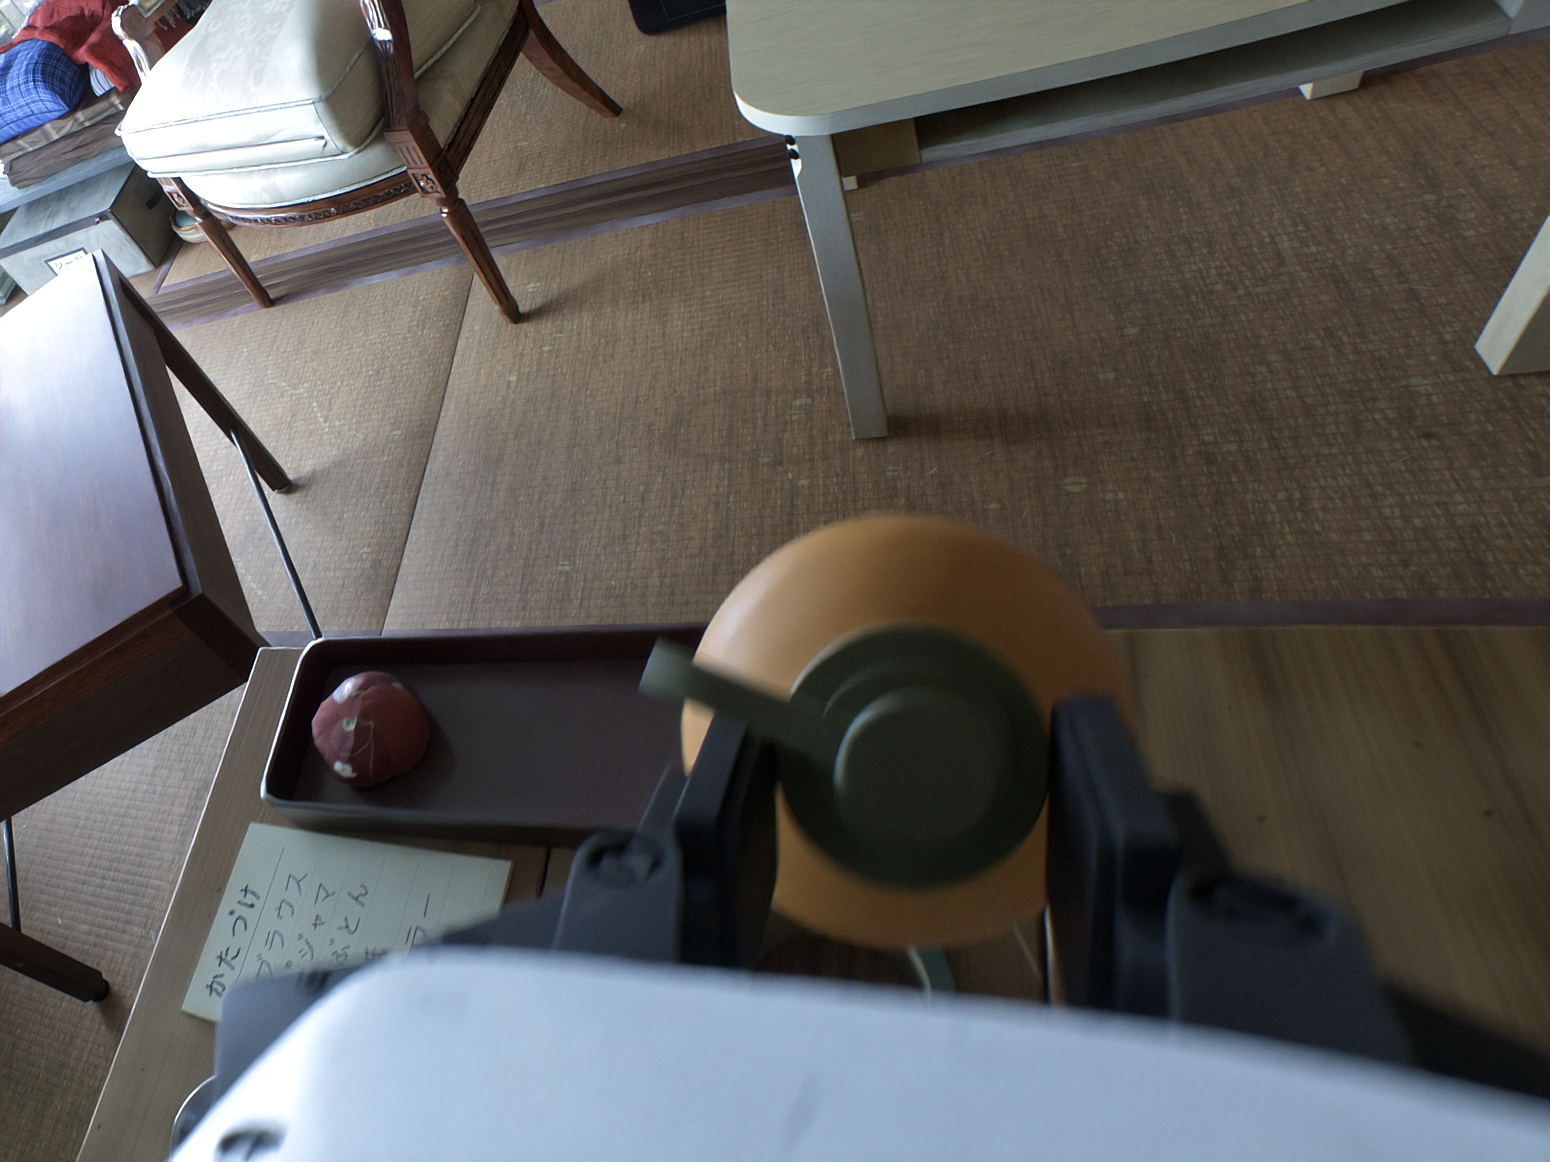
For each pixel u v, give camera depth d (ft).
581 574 4.430
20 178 8.488
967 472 3.599
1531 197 2.909
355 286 6.770
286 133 5.017
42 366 4.361
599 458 4.757
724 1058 0.213
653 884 0.335
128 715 3.298
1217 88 2.407
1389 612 2.509
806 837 0.420
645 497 4.471
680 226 5.368
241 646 3.129
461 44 5.177
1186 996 0.216
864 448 3.944
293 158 5.210
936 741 0.333
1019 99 2.805
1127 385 3.367
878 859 0.400
